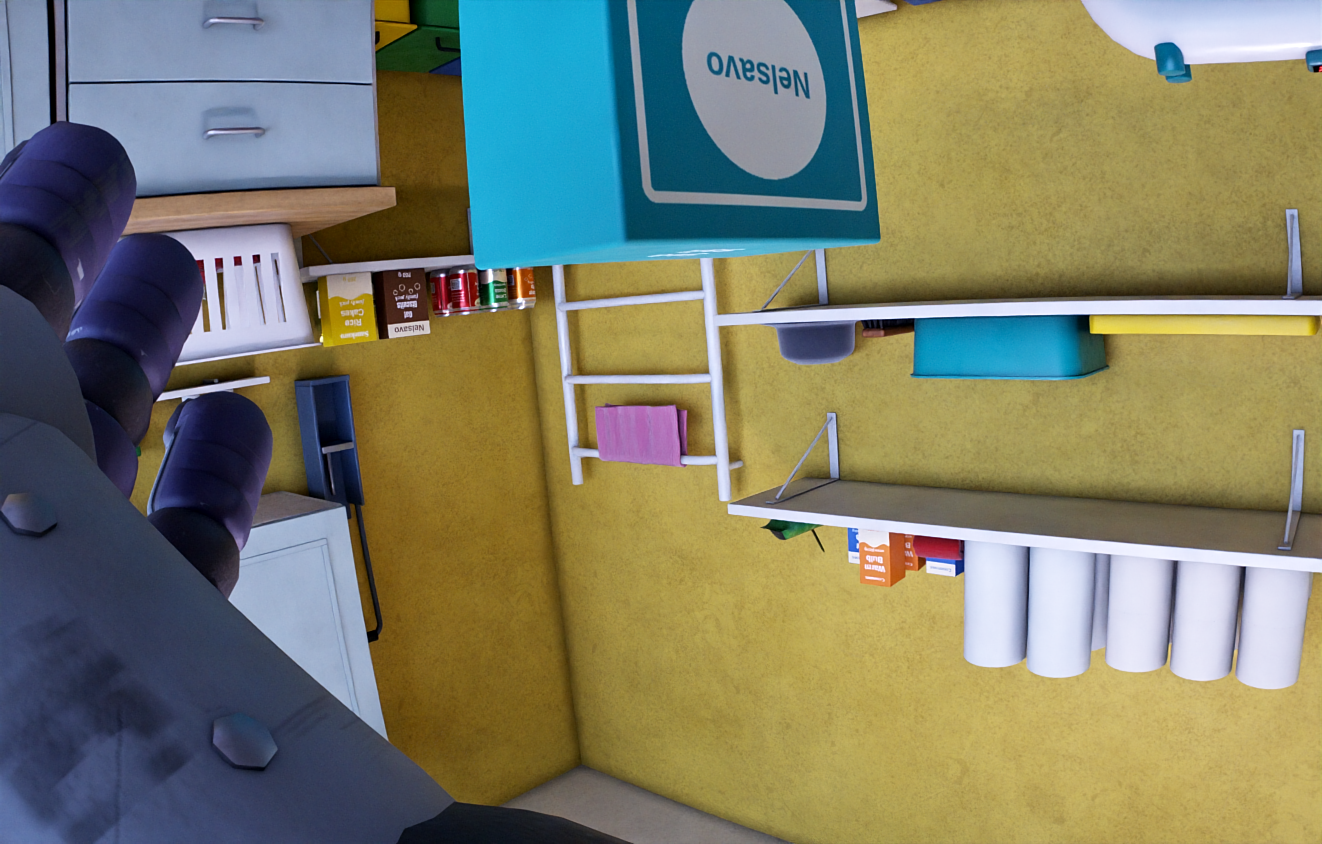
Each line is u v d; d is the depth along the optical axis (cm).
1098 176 143.4
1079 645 137.8
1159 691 149.3
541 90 18.0
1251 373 130.9
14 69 99.5
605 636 249.8
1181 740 146.9
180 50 117.7
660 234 17.7
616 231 17.1
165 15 114.9
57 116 106.3
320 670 171.3
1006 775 173.7
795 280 190.1
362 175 144.5
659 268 214.6
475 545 238.1
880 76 167.8
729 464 204.4
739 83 19.2
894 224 172.4
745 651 216.5
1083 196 146.0
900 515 157.2
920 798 188.9
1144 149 136.6
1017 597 145.0
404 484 221.6
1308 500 126.6
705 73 18.4
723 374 207.2
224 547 10.5
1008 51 149.3
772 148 20.1
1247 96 122.0
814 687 204.3
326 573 172.4
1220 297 120.5
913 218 169.5
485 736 241.5
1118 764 156.3
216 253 137.5
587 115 17.2
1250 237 126.9
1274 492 130.8
